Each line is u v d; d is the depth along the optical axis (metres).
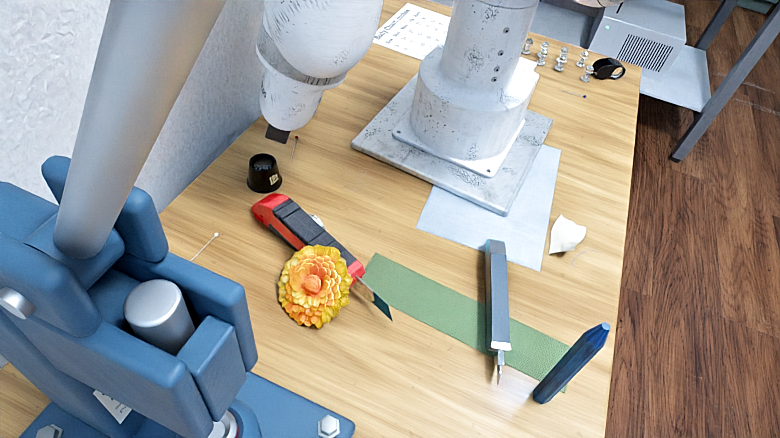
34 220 0.210
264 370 0.381
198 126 0.521
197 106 0.507
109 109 0.096
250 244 0.458
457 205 0.523
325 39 0.307
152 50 0.081
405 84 0.663
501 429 0.372
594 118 0.664
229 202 0.489
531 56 0.755
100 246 0.166
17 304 0.157
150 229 0.181
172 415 0.194
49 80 0.339
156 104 0.095
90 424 0.310
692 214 1.821
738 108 2.373
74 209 0.135
